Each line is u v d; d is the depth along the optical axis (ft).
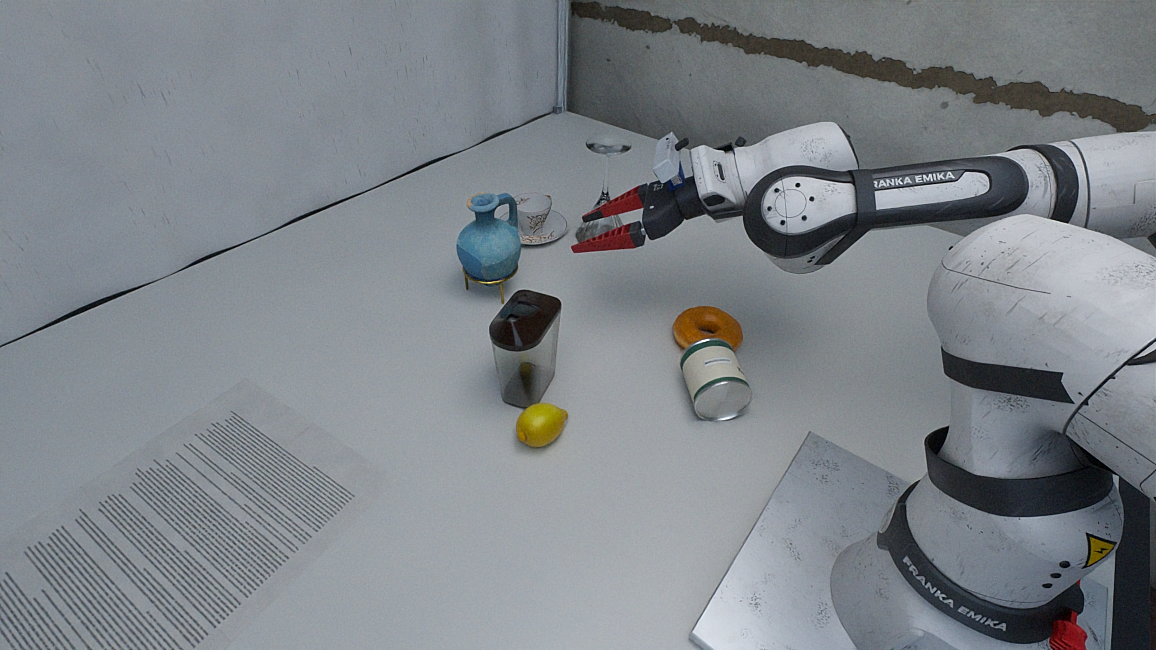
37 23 2.304
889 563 1.563
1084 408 1.016
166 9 2.617
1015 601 1.314
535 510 2.058
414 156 4.148
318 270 3.176
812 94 4.296
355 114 3.600
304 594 1.813
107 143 2.655
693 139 5.132
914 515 1.470
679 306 2.991
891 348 2.770
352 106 3.560
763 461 2.243
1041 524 1.185
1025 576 1.249
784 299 3.056
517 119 4.814
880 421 2.413
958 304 1.203
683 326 2.690
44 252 2.673
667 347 2.744
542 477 2.166
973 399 1.207
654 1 4.712
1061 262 1.066
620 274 3.204
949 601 1.390
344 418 2.368
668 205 2.408
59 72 2.417
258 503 2.057
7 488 2.085
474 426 2.349
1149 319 0.952
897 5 3.691
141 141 2.778
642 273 3.216
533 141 4.615
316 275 3.140
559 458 2.235
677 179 2.410
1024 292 1.086
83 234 2.753
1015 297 1.096
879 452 2.288
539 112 5.036
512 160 4.330
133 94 2.672
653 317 2.917
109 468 2.158
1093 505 1.191
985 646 1.410
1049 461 1.217
